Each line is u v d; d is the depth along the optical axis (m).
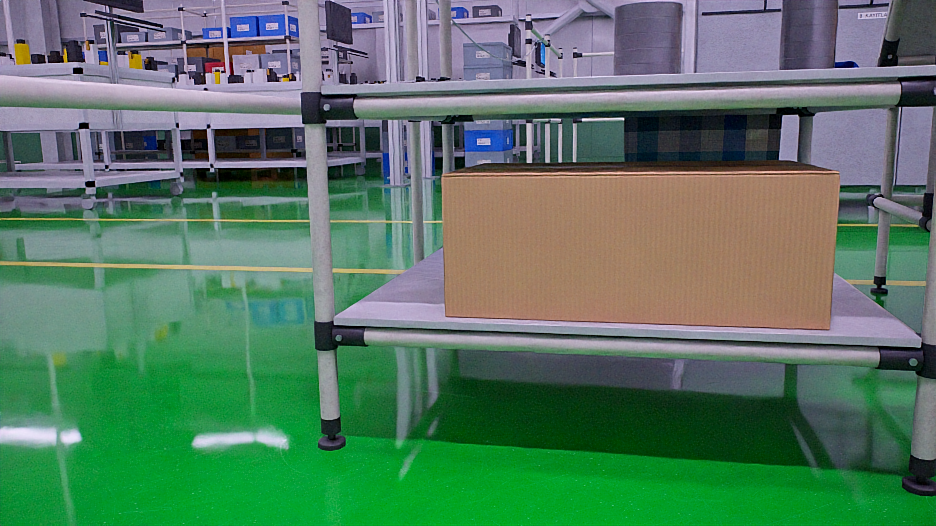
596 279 0.993
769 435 1.117
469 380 1.387
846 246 2.780
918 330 1.656
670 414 1.205
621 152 11.054
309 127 1.020
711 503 0.921
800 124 1.606
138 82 5.123
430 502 0.937
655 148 1.717
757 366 1.434
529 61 3.934
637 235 0.972
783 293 0.946
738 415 1.196
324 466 1.043
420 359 1.519
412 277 1.334
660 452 1.067
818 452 1.056
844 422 1.160
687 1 3.581
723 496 0.937
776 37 3.586
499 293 1.025
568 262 0.997
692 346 0.964
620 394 1.299
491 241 1.014
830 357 0.929
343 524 0.889
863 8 3.487
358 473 1.020
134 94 0.813
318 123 1.018
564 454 1.066
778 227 0.934
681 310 0.977
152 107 0.851
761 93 0.893
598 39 10.957
